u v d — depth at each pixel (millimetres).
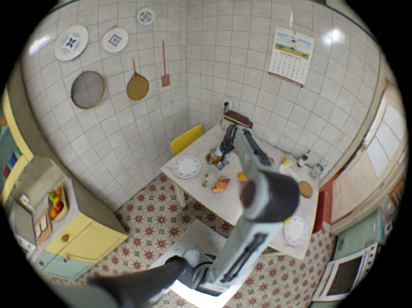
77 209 456
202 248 486
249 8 475
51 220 290
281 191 116
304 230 499
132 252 930
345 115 476
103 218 766
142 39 665
